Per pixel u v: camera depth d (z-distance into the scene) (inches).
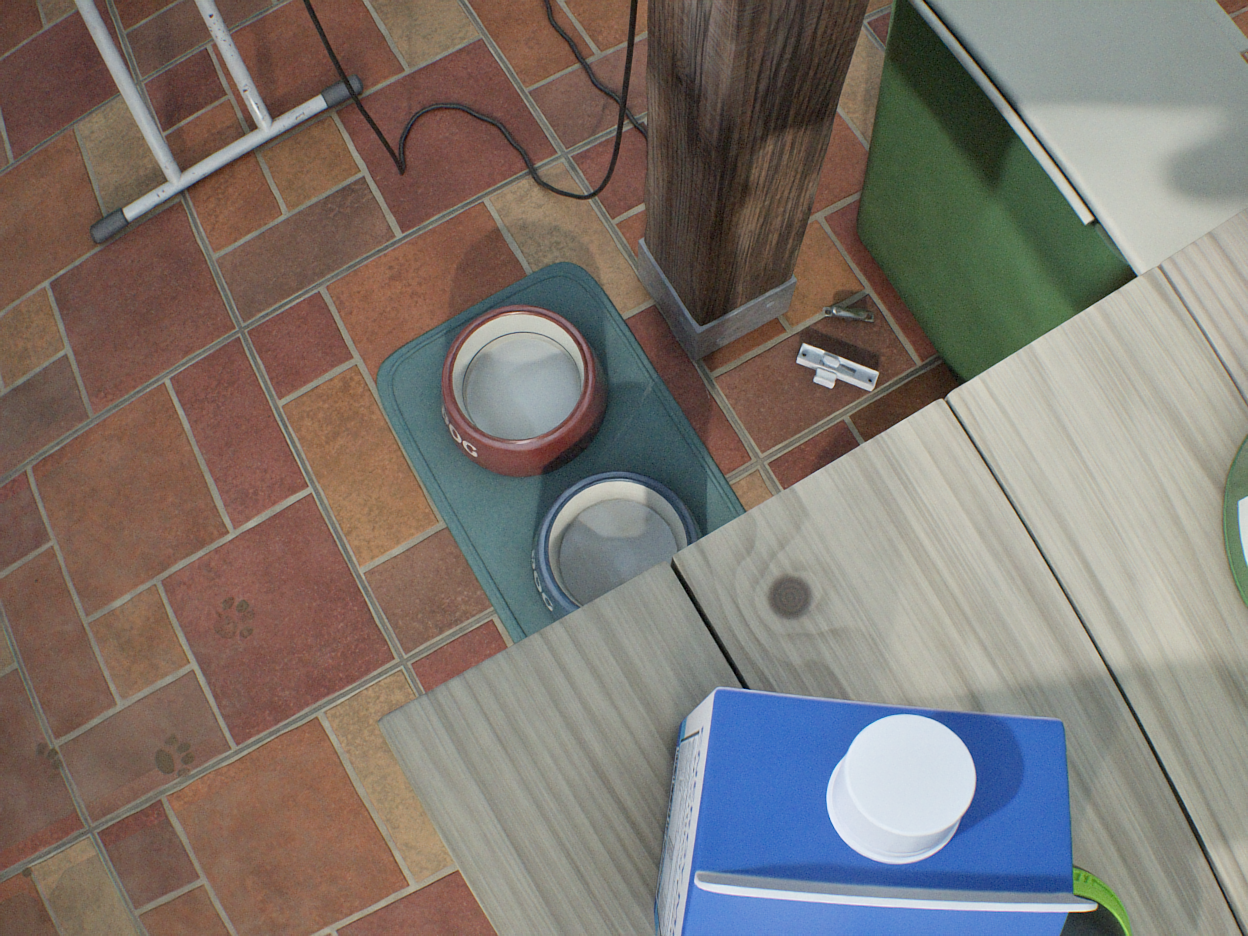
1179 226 31.13
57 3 58.36
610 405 51.00
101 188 54.61
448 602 48.86
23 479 50.47
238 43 56.80
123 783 46.67
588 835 17.83
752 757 9.23
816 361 51.17
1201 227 31.13
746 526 19.13
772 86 31.63
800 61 31.04
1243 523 18.03
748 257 43.56
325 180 54.30
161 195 53.44
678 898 10.38
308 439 50.82
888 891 8.27
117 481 50.40
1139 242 30.97
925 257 46.60
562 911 17.49
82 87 56.47
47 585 49.09
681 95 34.40
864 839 8.55
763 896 7.79
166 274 53.15
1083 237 33.29
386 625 48.70
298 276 52.95
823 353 51.24
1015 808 8.94
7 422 51.26
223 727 47.46
